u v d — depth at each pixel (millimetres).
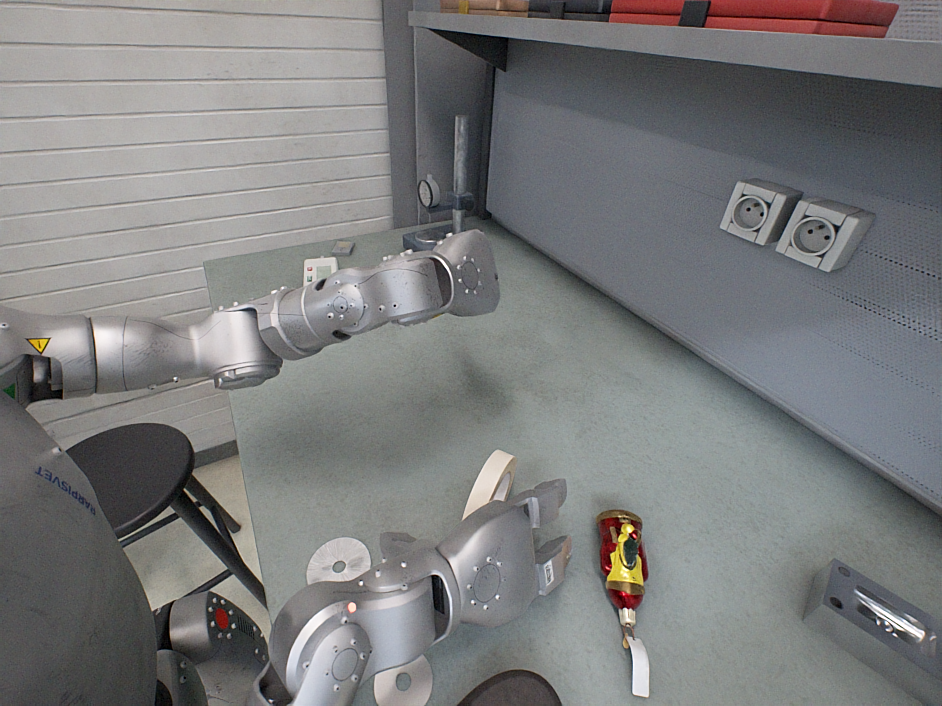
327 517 494
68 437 1262
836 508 535
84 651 263
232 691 587
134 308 1169
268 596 426
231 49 990
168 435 952
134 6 880
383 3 1065
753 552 485
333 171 1235
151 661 366
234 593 1211
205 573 1250
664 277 781
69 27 852
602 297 919
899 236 495
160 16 905
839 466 587
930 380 494
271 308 393
